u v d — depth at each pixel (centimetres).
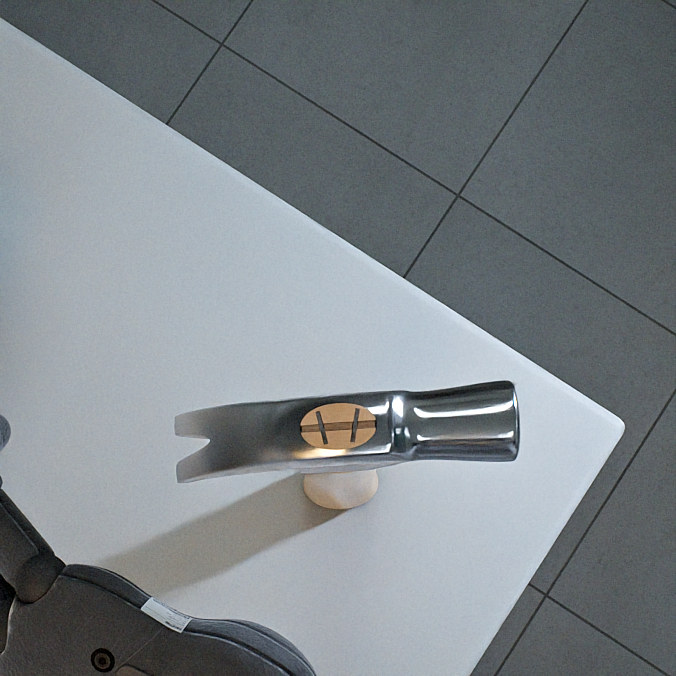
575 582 173.5
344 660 87.9
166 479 89.3
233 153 180.1
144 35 182.0
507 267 178.2
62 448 89.6
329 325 90.4
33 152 91.9
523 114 180.5
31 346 90.4
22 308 90.6
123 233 91.2
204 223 91.3
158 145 91.9
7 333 90.5
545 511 89.0
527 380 89.9
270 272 90.9
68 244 91.1
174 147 91.9
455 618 88.2
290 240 91.1
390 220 178.9
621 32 181.7
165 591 88.5
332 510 89.0
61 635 55.5
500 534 88.8
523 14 182.1
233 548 88.8
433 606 88.3
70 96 92.3
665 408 175.9
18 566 56.3
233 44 181.8
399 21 182.0
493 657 172.4
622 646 172.5
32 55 92.6
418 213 179.0
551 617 173.0
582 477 89.2
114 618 55.3
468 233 178.7
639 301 177.6
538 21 181.9
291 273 90.8
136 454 89.5
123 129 92.0
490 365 90.1
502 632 172.8
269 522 89.0
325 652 88.0
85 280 90.8
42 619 55.7
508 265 178.2
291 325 90.4
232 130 180.4
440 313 90.5
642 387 176.3
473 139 180.1
